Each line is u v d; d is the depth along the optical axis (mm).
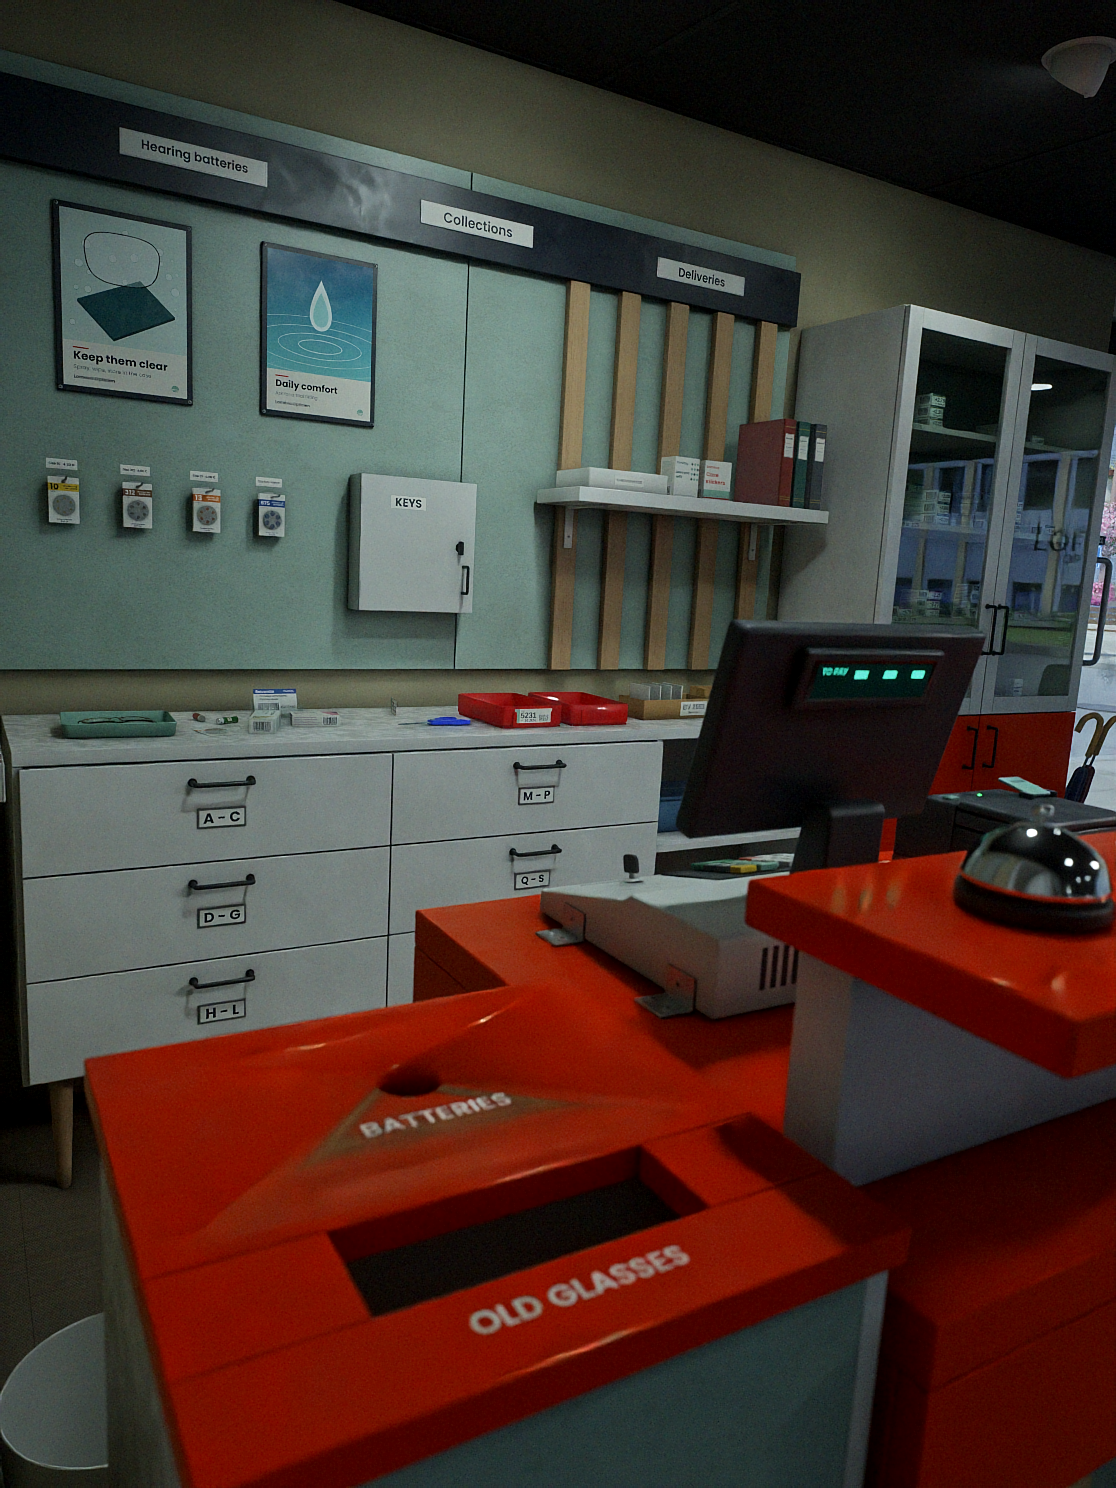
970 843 1156
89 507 2225
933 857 708
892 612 3069
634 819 2520
